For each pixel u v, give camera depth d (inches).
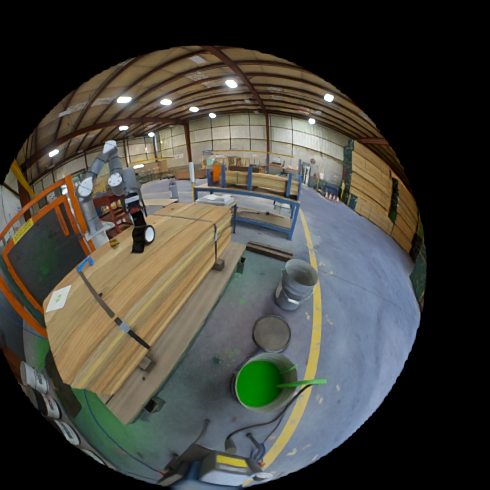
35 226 21.56
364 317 28.70
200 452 7.06
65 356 7.75
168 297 21.62
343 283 44.83
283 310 40.99
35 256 24.63
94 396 18.36
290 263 40.04
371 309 29.37
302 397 18.67
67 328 10.70
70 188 30.11
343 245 69.43
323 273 51.32
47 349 23.06
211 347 34.60
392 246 75.11
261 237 76.11
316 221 99.53
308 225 91.13
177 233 26.24
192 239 23.94
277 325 36.80
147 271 18.40
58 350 7.93
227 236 39.10
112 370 12.61
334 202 210.47
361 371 13.90
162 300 20.80
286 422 14.22
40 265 27.94
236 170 76.08
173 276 21.43
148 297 17.21
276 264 58.21
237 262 41.83
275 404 14.26
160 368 19.96
